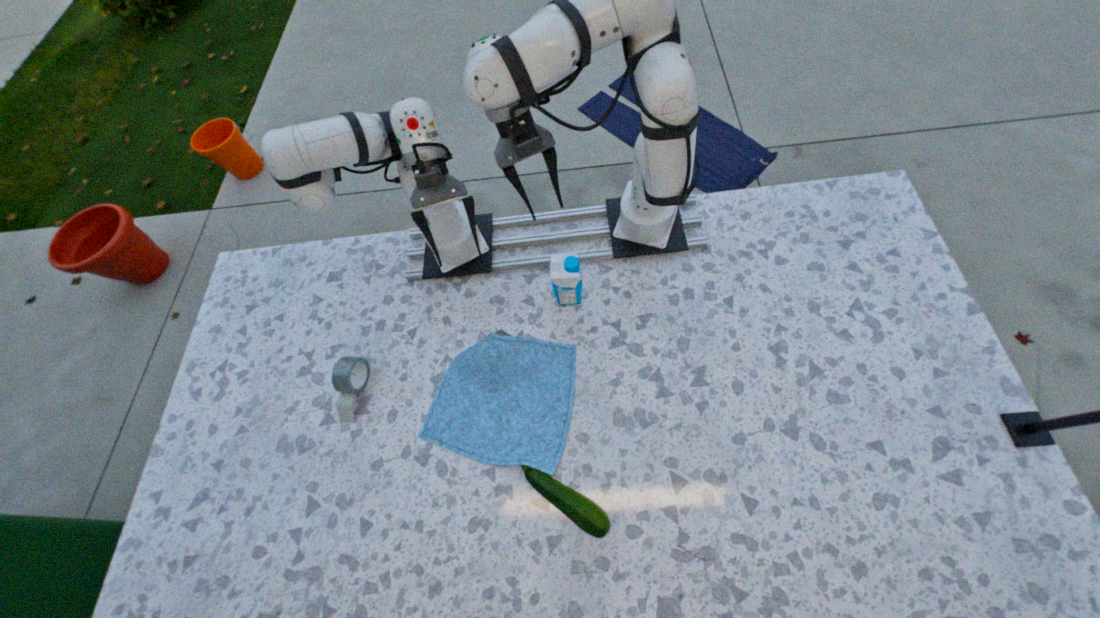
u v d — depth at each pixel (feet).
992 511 2.352
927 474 2.465
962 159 6.642
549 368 3.007
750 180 6.950
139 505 2.956
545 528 2.585
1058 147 6.526
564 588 2.439
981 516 2.348
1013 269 5.785
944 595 2.221
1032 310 5.520
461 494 2.729
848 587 2.284
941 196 6.404
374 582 2.571
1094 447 4.788
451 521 2.667
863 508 2.431
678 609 2.333
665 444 2.711
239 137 7.905
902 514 2.396
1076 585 2.175
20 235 8.561
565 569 2.480
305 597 2.581
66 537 4.606
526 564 2.515
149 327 7.153
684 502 2.555
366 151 2.329
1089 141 6.505
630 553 2.475
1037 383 5.141
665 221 3.074
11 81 11.253
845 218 3.260
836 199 3.343
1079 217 5.993
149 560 2.787
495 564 2.534
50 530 4.475
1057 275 5.677
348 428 3.014
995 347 2.722
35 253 8.279
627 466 2.681
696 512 2.525
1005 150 6.618
